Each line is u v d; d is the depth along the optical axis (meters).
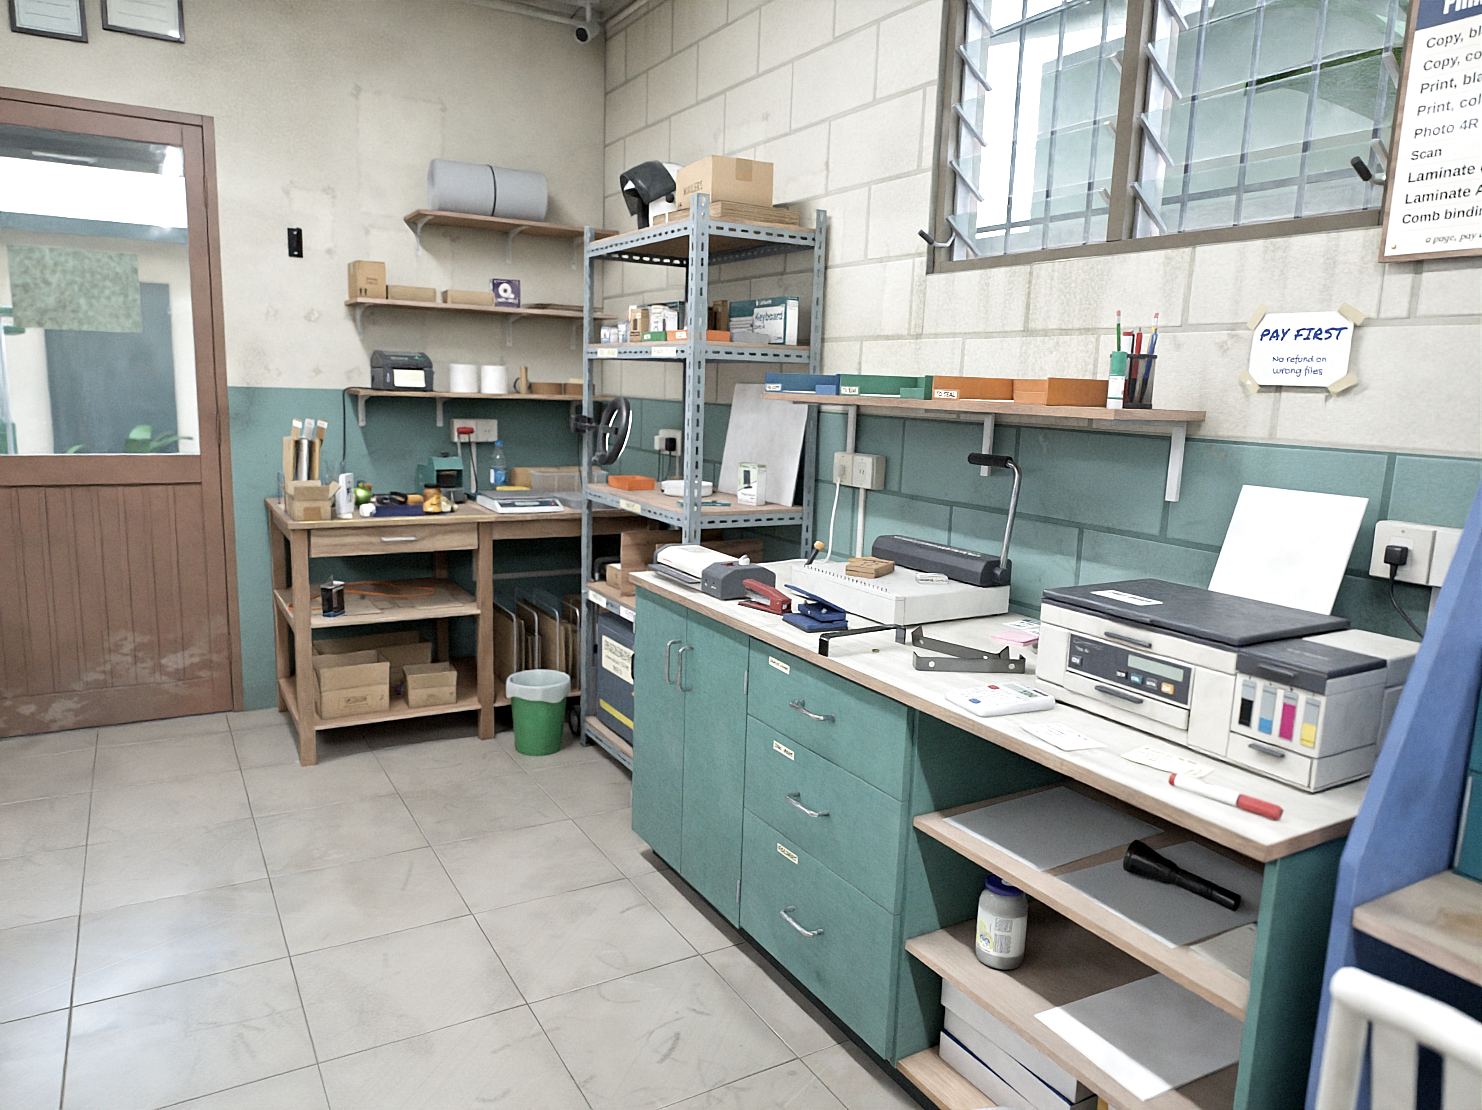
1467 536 1.108
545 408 4.207
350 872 2.623
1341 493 1.680
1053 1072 1.613
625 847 2.815
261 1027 1.996
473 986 2.153
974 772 1.809
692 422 2.737
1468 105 1.468
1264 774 1.347
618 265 4.098
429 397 3.965
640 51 3.817
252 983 2.137
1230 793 1.256
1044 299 2.199
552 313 3.906
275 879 2.574
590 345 3.321
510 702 3.630
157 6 3.319
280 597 3.609
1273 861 1.182
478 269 3.979
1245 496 1.766
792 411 3.025
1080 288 2.114
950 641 2.031
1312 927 1.240
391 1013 2.054
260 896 2.489
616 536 4.275
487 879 2.612
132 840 2.759
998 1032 1.709
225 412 3.619
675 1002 2.122
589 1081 1.875
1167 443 1.958
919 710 1.718
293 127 3.580
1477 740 1.154
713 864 2.356
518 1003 2.100
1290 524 1.687
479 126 3.893
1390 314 1.597
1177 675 1.449
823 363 2.920
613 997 2.132
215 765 3.293
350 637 3.817
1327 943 1.265
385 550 3.322
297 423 3.378
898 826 1.754
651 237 2.885
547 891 2.561
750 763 2.182
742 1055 1.962
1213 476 1.878
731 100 3.272
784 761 2.062
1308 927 1.235
